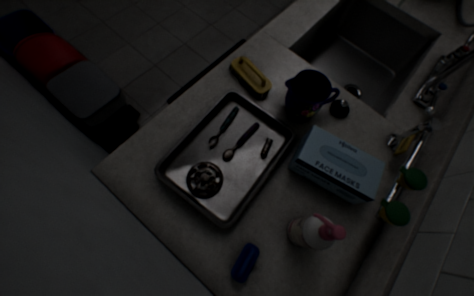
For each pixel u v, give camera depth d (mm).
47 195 263
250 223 536
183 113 624
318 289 499
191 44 1851
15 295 132
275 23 789
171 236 508
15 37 1413
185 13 1972
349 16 1039
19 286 138
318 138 543
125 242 331
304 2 846
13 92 631
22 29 1414
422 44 927
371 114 689
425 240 437
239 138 610
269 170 548
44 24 1350
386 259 470
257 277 496
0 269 139
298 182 586
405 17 898
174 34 1872
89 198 370
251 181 571
